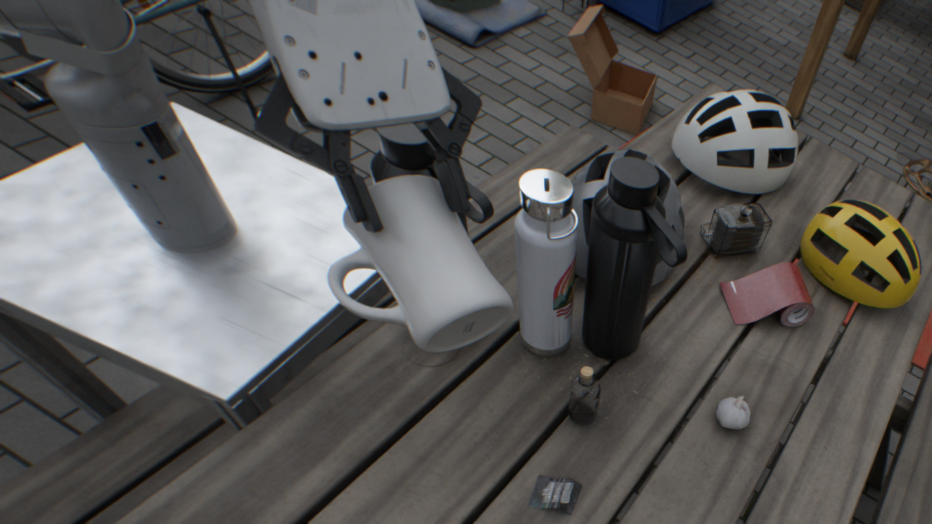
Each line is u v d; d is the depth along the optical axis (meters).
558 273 0.681
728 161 1.185
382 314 0.451
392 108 0.394
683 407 0.824
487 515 0.666
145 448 0.884
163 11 1.621
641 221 0.638
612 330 0.776
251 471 0.625
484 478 0.690
